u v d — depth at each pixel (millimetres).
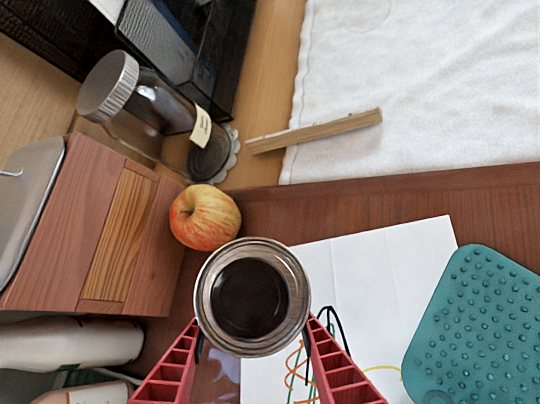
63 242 276
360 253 279
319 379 132
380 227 279
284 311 134
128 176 332
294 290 158
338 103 395
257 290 135
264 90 486
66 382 405
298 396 263
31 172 290
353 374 133
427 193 269
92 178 300
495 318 209
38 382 408
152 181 358
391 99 358
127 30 380
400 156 327
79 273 286
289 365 276
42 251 262
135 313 331
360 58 403
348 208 301
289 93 455
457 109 316
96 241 300
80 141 292
